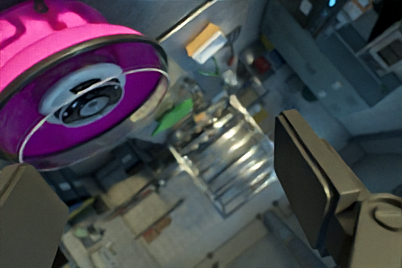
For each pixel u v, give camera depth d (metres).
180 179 4.867
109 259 3.447
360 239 0.053
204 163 4.879
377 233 0.053
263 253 4.139
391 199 0.059
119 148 4.352
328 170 0.065
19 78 0.259
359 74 2.991
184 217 4.805
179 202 4.832
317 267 2.336
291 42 3.458
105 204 3.793
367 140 4.194
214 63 1.091
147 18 0.541
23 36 0.321
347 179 0.062
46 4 0.341
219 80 1.396
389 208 0.058
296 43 3.370
